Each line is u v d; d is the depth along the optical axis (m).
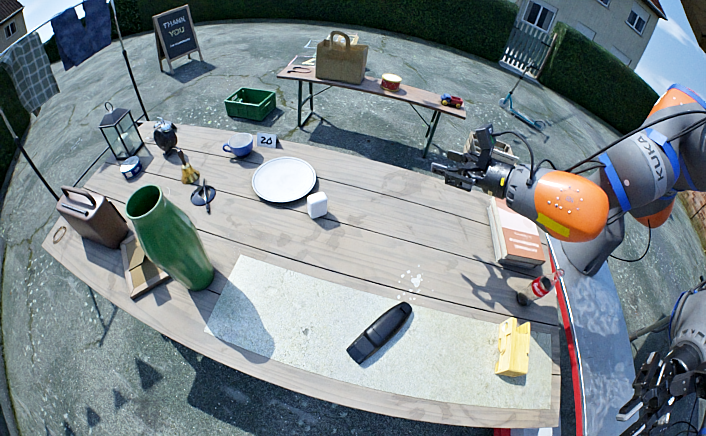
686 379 0.120
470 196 0.872
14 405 0.522
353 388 0.513
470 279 0.690
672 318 0.238
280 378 0.507
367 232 0.739
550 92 4.270
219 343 0.527
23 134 2.103
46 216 1.382
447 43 4.549
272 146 0.895
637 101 3.469
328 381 0.516
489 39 4.156
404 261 0.700
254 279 0.623
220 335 0.537
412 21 4.346
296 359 0.533
